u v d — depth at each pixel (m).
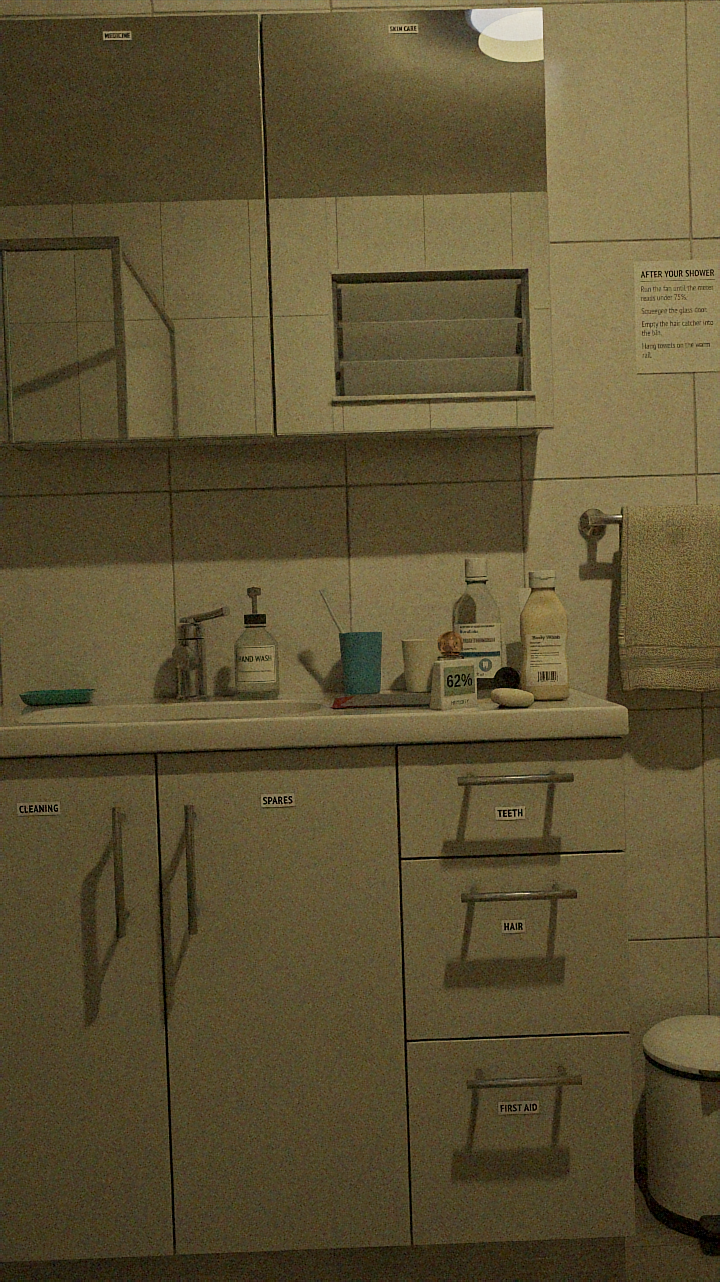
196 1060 1.533
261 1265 1.609
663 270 1.956
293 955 1.531
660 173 1.953
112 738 1.504
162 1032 1.531
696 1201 1.780
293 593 1.964
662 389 1.964
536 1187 1.546
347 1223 1.543
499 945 1.535
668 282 1.957
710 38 1.947
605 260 1.956
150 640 1.962
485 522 1.965
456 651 1.815
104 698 1.964
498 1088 1.541
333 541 1.962
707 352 1.962
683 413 1.966
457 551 1.966
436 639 1.915
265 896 1.528
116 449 1.951
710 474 1.971
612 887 1.535
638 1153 2.003
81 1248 1.538
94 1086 1.532
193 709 1.816
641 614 1.889
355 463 1.959
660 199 1.954
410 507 1.963
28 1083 1.530
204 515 1.957
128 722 1.516
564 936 1.536
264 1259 1.608
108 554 1.956
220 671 1.965
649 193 1.953
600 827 1.532
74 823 1.521
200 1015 1.531
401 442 1.959
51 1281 1.604
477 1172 1.544
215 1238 1.540
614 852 1.536
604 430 1.964
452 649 1.811
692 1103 1.776
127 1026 1.530
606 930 1.537
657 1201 1.838
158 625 1.962
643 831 1.986
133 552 1.957
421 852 1.529
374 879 1.530
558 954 1.537
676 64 1.948
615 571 1.972
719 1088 1.762
